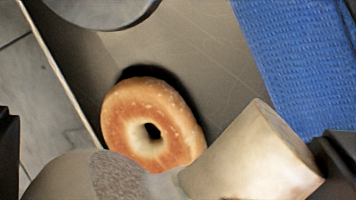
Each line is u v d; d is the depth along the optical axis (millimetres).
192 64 527
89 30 566
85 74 590
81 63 587
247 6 463
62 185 101
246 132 105
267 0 454
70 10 549
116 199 100
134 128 553
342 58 444
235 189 104
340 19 433
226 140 107
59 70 602
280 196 104
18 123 114
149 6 509
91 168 104
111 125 558
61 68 602
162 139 552
